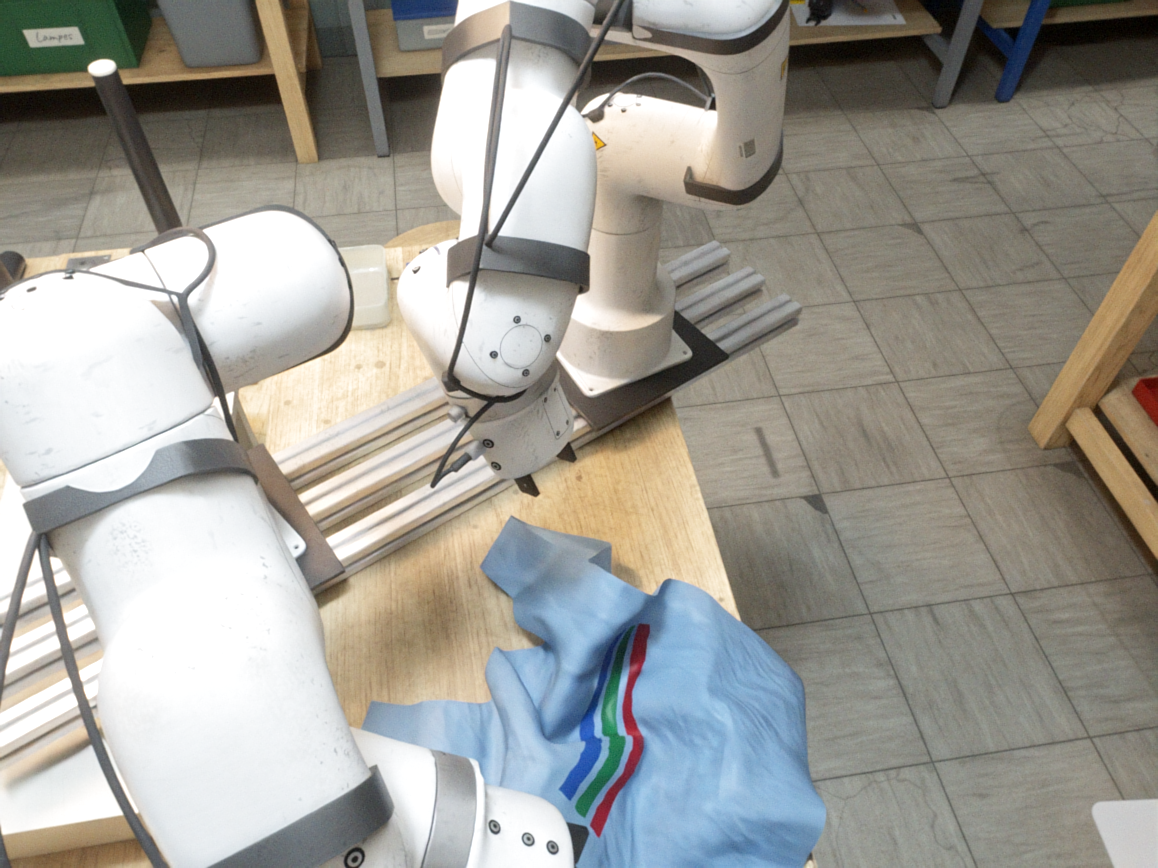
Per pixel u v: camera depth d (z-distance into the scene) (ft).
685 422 7.027
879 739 5.404
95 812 2.387
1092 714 5.511
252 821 1.062
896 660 5.734
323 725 1.104
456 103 1.699
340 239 8.499
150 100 10.088
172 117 9.864
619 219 2.654
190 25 8.785
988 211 8.793
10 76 9.004
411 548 2.786
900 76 10.466
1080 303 7.929
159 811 1.048
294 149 9.473
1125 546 6.296
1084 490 6.608
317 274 1.483
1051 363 7.451
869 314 7.836
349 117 9.881
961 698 5.573
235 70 9.109
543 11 1.629
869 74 10.496
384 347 3.360
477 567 2.742
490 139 1.574
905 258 8.330
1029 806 5.159
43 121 9.796
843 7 10.240
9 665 2.428
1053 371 7.391
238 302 1.416
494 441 1.978
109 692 1.055
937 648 5.789
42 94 10.155
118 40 8.896
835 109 10.003
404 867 1.189
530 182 1.588
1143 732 5.441
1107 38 11.037
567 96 1.368
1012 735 5.424
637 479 2.961
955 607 5.981
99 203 8.848
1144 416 6.355
